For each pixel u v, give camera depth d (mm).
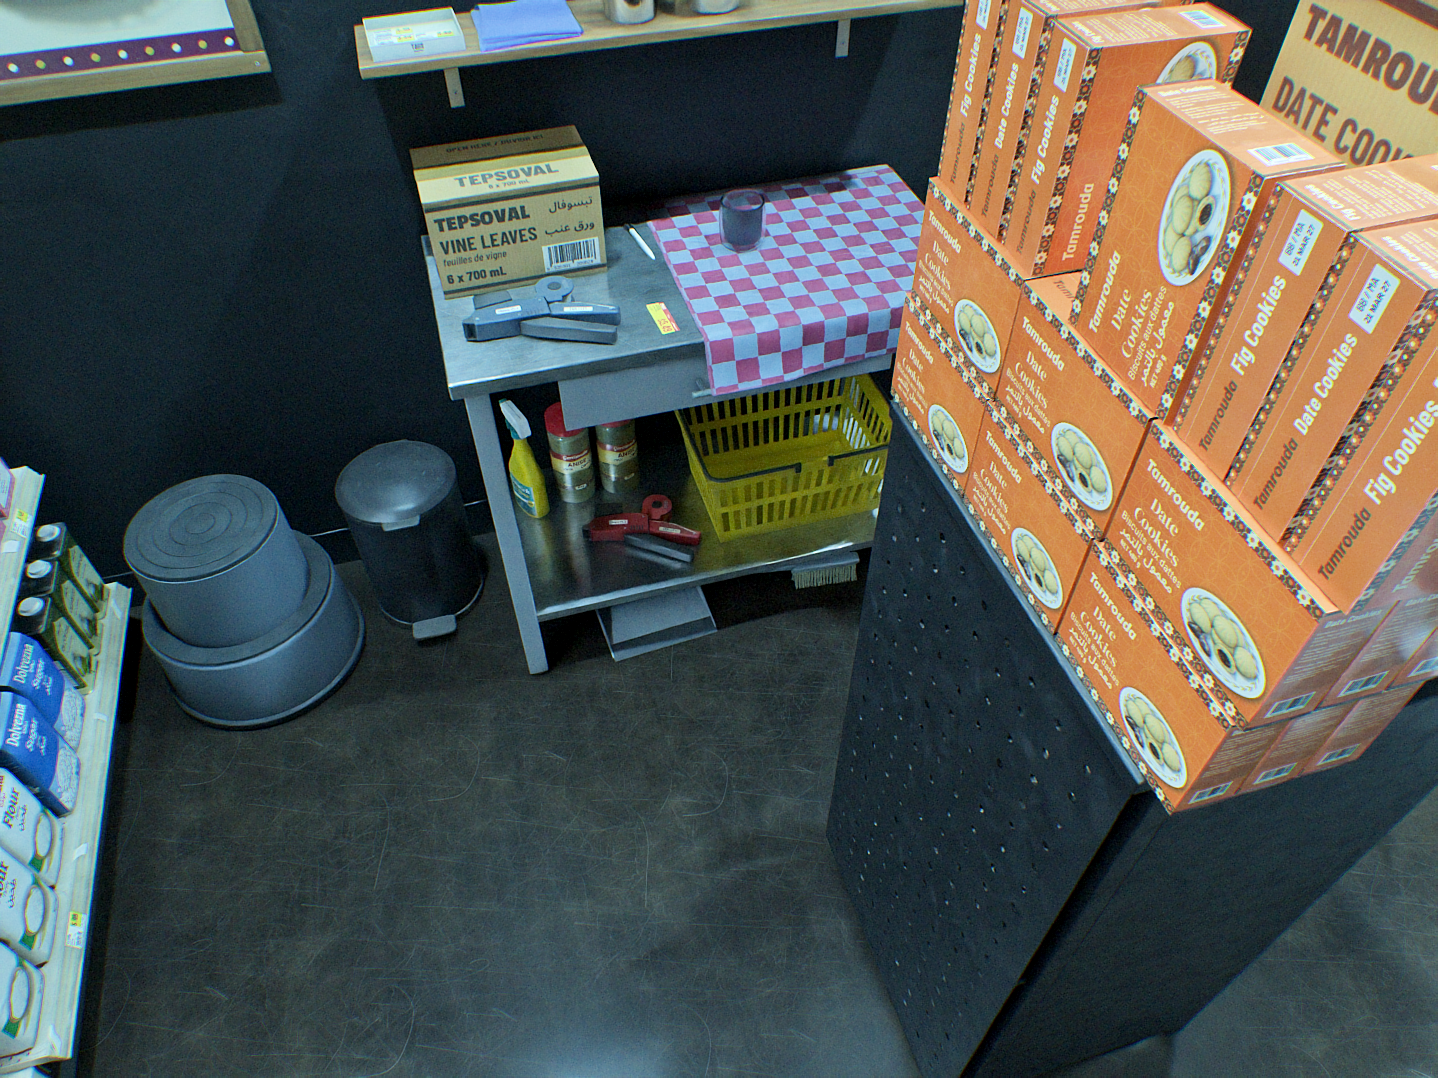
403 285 1970
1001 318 882
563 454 2166
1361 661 657
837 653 2228
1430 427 507
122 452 2057
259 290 1894
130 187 1700
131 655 2246
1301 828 1040
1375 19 691
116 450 2050
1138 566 764
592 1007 1721
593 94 1809
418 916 1833
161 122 1643
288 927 1821
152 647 2013
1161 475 714
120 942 1805
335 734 2100
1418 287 496
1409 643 657
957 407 997
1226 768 747
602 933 1808
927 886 1391
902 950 1575
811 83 1910
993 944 1200
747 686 2171
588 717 2122
